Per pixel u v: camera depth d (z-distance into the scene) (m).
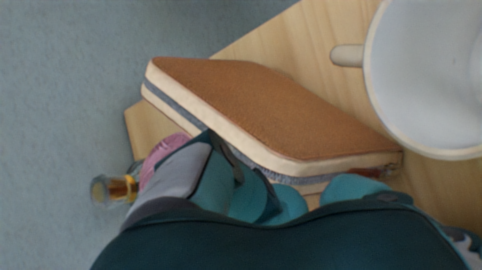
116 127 0.544
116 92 0.556
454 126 0.277
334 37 0.389
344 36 0.383
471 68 0.315
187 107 0.328
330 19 0.390
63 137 0.506
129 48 0.583
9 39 0.501
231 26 0.693
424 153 0.244
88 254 0.488
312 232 0.102
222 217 0.110
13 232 0.453
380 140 0.356
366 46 0.260
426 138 0.253
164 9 0.631
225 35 0.681
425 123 0.268
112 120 0.544
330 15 0.390
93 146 0.522
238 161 0.183
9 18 0.507
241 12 0.713
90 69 0.545
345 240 0.098
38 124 0.494
